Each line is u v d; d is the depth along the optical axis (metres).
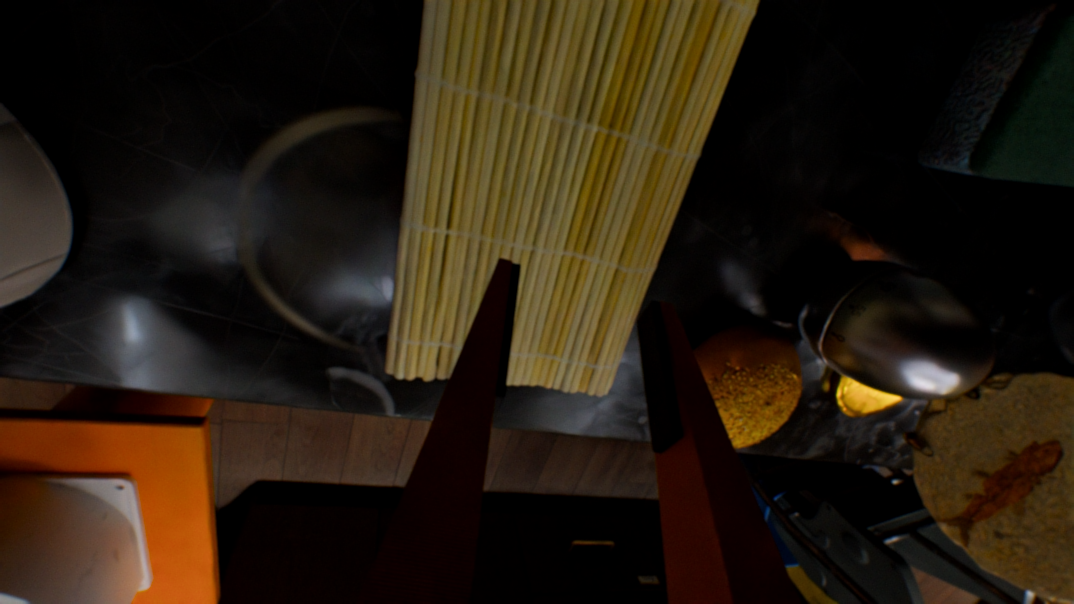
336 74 0.147
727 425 0.224
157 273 0.164
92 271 0.159
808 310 0.224
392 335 0.187
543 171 0.169
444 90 0.147
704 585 0.061
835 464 1.072
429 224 0.167
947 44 0.189
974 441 0.226
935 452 0.241
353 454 1.221
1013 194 0.238
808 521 0.962
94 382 0.178
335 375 0.201
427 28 0.138
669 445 0.078
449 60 0.143
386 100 0.154
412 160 0.156
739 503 0.066
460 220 0.171
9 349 0.166
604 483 1.518
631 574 1.288
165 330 0.175
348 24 0.142
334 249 0.174
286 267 0.173
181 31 0.134
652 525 1.486
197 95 0.142
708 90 0.167
